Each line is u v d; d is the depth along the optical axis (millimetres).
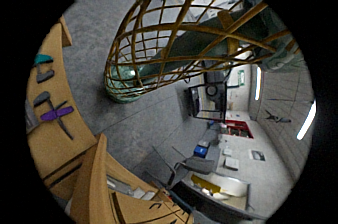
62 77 116
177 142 1386
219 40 61
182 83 1381
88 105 360
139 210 119
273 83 1275
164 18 793
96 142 280
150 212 143
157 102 927
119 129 576
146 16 540
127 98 478
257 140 1757
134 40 80
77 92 282
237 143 2166
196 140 2412
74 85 255
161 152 1041
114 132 538
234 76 4327
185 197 1121
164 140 1080
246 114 4128
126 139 630
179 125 1389
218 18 73
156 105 918
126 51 524
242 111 4843
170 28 58
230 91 5126
